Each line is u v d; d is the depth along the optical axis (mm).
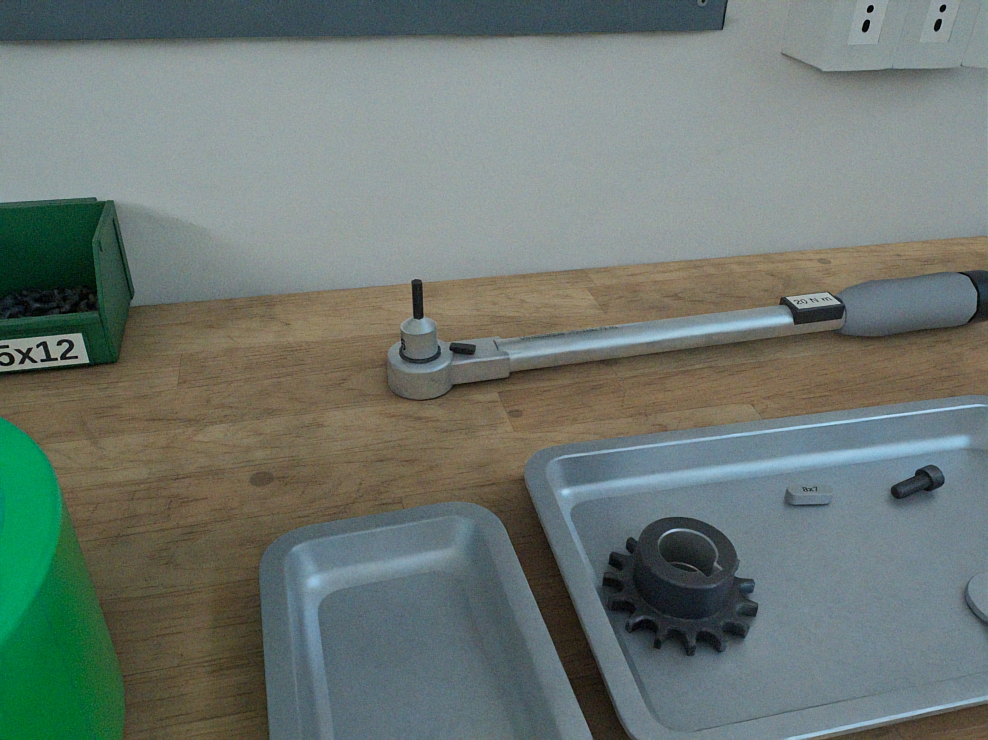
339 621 359
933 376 550
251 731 317
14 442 291
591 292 635
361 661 342
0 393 497
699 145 661
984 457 472
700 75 630
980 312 587
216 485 434
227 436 470
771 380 539
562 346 524
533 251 675
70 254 573
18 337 499
